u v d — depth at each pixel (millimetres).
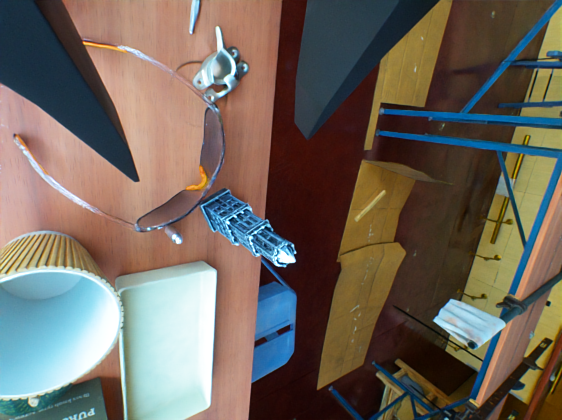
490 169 3465
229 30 331
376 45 83
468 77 2619
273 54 369
